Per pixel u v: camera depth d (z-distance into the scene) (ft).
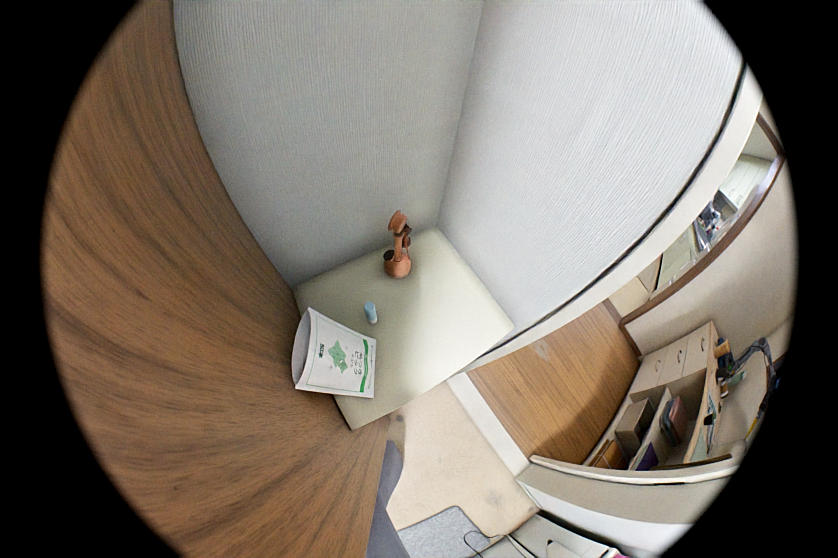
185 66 0.221
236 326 0.448
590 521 0.745
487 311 1.406
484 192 1.177
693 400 1.249
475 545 1.524
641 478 0.590
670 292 2.798
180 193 0.311
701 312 1.940
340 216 1.185
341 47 0.523
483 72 0.785
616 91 0.376
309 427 0.539
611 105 0.420
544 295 1.056
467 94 0.938
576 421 3.058
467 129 1.067
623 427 2.379
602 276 0.712
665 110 0.257
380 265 1.525
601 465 2.003
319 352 0.751
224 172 0.609
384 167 1.097
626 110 0.382
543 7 0.362
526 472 2.426
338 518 0.266
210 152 0.513
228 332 0.393
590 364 3.807
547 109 0.643
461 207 1.418
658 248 0.439
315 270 1.399
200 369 0.230
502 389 3.530
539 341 4.120
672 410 1.471
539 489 1.776
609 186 0.567
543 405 3.326
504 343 1.557
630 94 0.338
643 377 2.967
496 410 3.294
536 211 0.922
